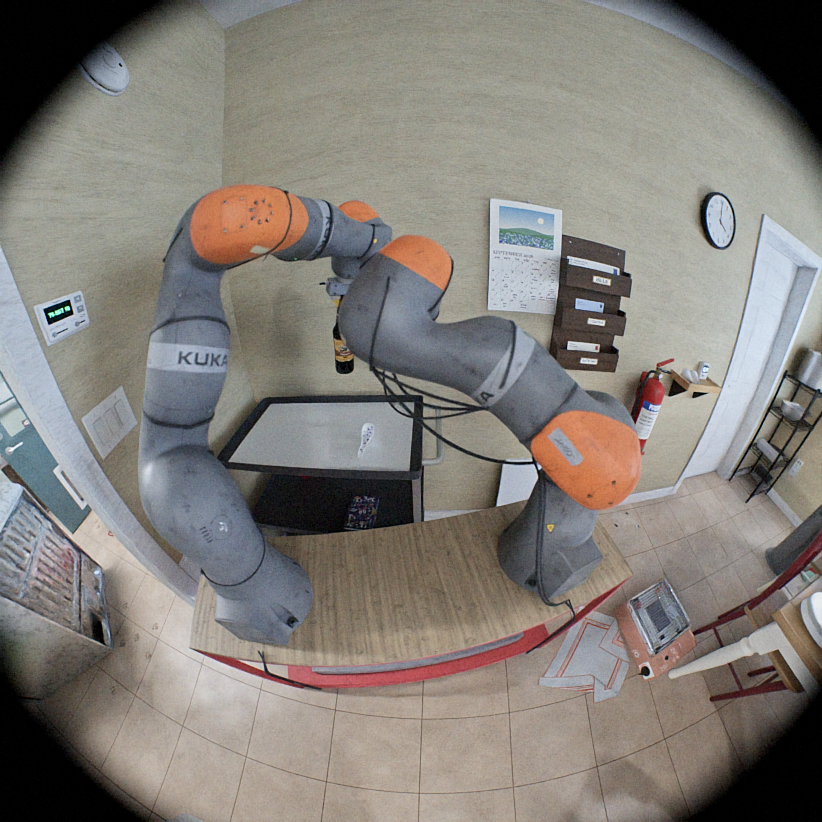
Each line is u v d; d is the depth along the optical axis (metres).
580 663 0.840
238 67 0.392
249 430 1.064
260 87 0.475
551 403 0.372
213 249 0.262
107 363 0.434
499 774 0.450
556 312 1.009
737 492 1.420
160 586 1.074
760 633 0.290
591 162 0.651
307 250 0.449
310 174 0.755
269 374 1.220
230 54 0.345
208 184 0.647
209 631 0.423
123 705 0.401
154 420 0.283
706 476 1.688
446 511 1.658
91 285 0.328
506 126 0.624
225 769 0.363
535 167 0.713
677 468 1.491
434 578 0.615
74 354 0.318
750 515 1.174
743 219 0.550
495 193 0.795
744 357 1.086
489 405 0.427
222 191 0.225
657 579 1.102
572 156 0.655
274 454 0.937
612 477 0.339
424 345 0.390
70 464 0.309
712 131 0.372
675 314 0.945
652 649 0.712
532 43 0.363
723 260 0.715
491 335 0.384
